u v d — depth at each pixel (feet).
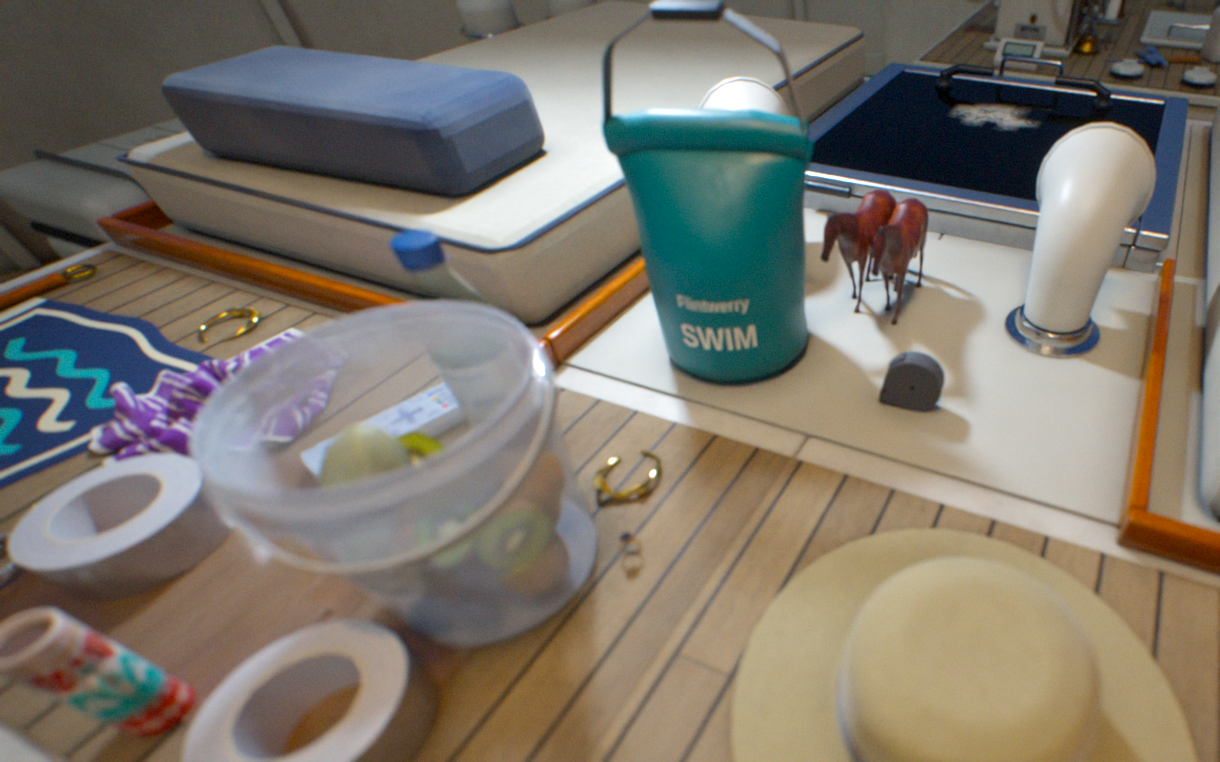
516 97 2.705
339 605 1.749
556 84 3.673
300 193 2.673
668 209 2.006
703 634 1.698
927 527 1.952
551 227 2.536
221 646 1.663
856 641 1.356
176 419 2.165
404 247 1.586
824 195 3.421
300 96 2.510
